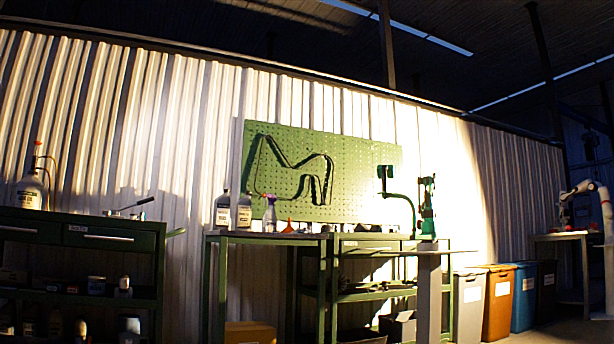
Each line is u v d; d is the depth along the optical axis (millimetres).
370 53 6898
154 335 1848
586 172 7394
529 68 6957
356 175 2743
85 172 1959
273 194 2396
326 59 7255
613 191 6707
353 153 2728
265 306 2252
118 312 1877
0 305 1594
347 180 2658
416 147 3076
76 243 1396
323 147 2628
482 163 3428
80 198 1918
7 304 1463
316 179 2552
